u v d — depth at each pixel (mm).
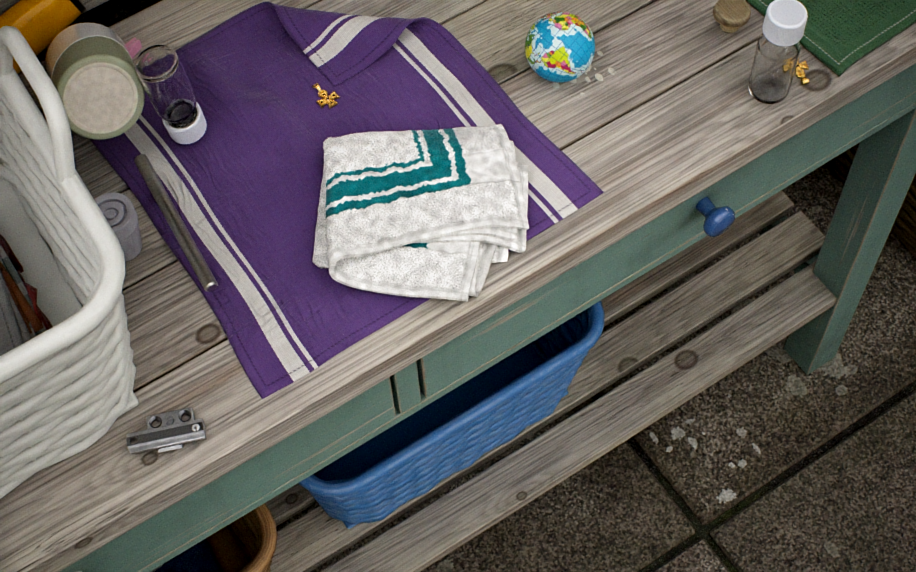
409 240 1126
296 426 1107
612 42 1265
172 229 1138
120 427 1086
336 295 1139
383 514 1645
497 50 1266
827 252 1741
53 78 1150
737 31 1266
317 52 1267
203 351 1122
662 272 1811
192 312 1138
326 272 1151
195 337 1125
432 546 1632
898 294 2030
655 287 1800
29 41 1247
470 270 1125
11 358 894
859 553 1829
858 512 1859
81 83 1130
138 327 1133
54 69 1156
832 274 1758
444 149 1172
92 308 911
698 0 1287
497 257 1143
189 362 1114
